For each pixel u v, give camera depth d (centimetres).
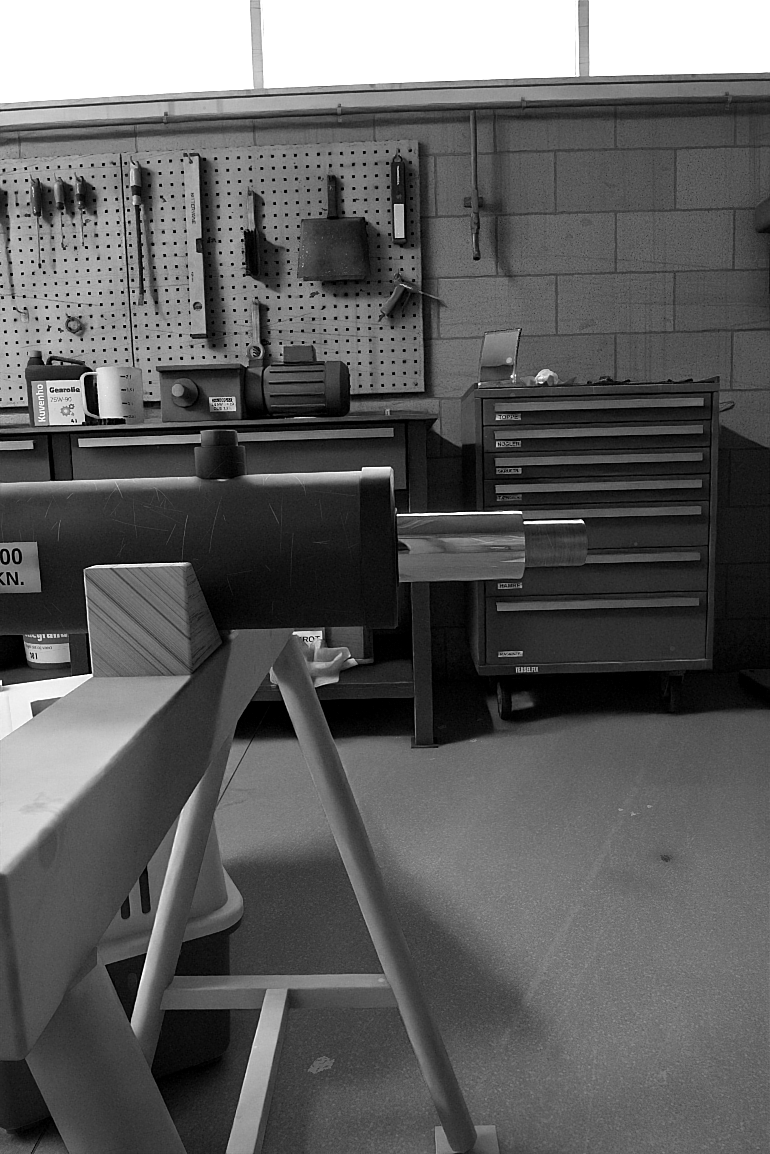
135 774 32.2
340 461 203.0
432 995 112.7
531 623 222.8
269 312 261.3
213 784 78.4
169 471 204.2
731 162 254.3
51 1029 24.6
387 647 253.7
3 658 240.7
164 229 258.2
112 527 45.6
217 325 262.2
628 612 221.9
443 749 211.6
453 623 276.9
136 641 41.9
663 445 215.4
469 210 257.9
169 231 258.3
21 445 201.7
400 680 214.1
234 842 161.8
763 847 152.1
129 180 256.3
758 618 274.7
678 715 233.1
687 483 214.5
